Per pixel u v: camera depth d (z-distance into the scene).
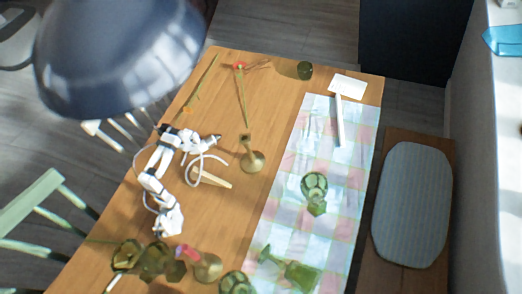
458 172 1.587
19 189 2.032
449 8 1.953
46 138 2.265
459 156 1.633
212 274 1.023
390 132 1.696
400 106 2.304
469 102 1.622
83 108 0.506
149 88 0.531
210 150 1.351
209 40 2.862
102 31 0.503
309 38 2.806
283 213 1.166
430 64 2.276
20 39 2.677
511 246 0.827
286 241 1.100
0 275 1.772
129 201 1.213
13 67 2.709
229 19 3.034
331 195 1.200
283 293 0.988
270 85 1.557
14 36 2.629
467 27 1.977
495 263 0.892
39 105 2.470
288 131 1.389
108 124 2.333
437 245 1.290
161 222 1.088
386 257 1.283
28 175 2.086
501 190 0.929
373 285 1.236
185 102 1.521
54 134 2.285
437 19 2.025
